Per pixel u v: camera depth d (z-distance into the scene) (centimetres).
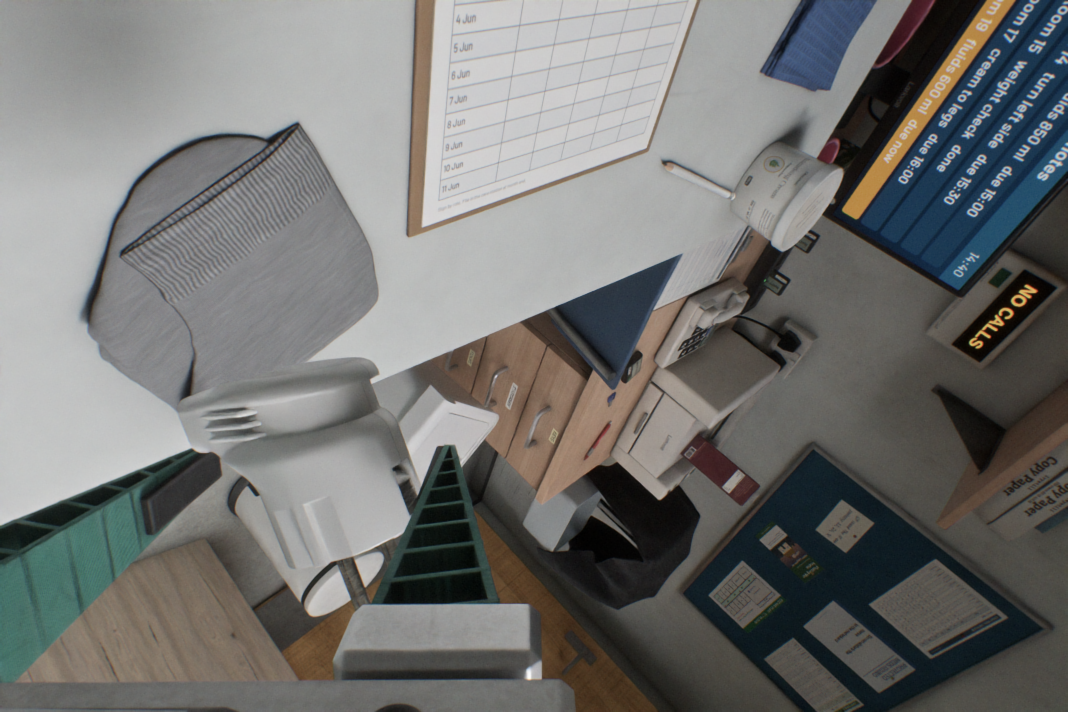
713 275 133.8
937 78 108.0
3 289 22.7
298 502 14.0
